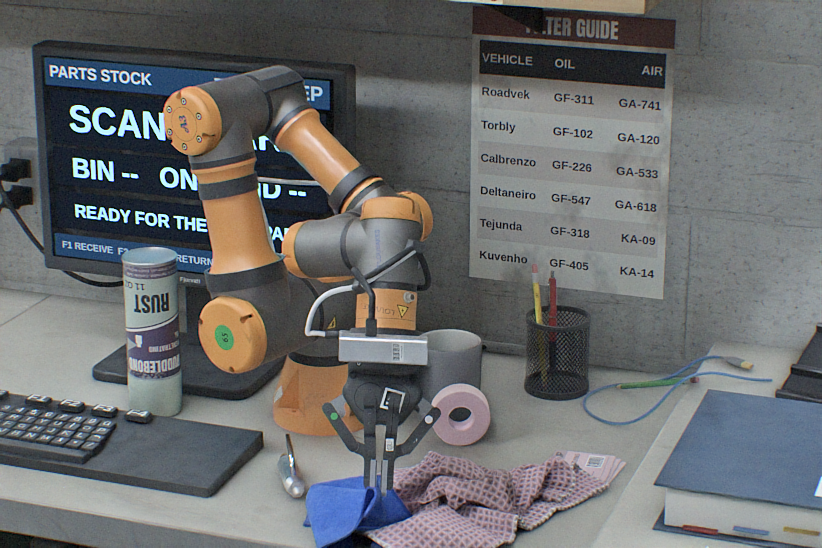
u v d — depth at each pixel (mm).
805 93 2310
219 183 2144
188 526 2054
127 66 2391
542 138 2440
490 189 2486
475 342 2337
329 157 2177
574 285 2486
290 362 2301
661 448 2116
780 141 2339
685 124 2374
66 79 2427
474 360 2300
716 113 2356
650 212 2420
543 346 2388
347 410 2284
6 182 2682
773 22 2298
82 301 2738
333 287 2247
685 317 2452
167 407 2327
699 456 1964
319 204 2356
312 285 2230
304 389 2283
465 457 2191
